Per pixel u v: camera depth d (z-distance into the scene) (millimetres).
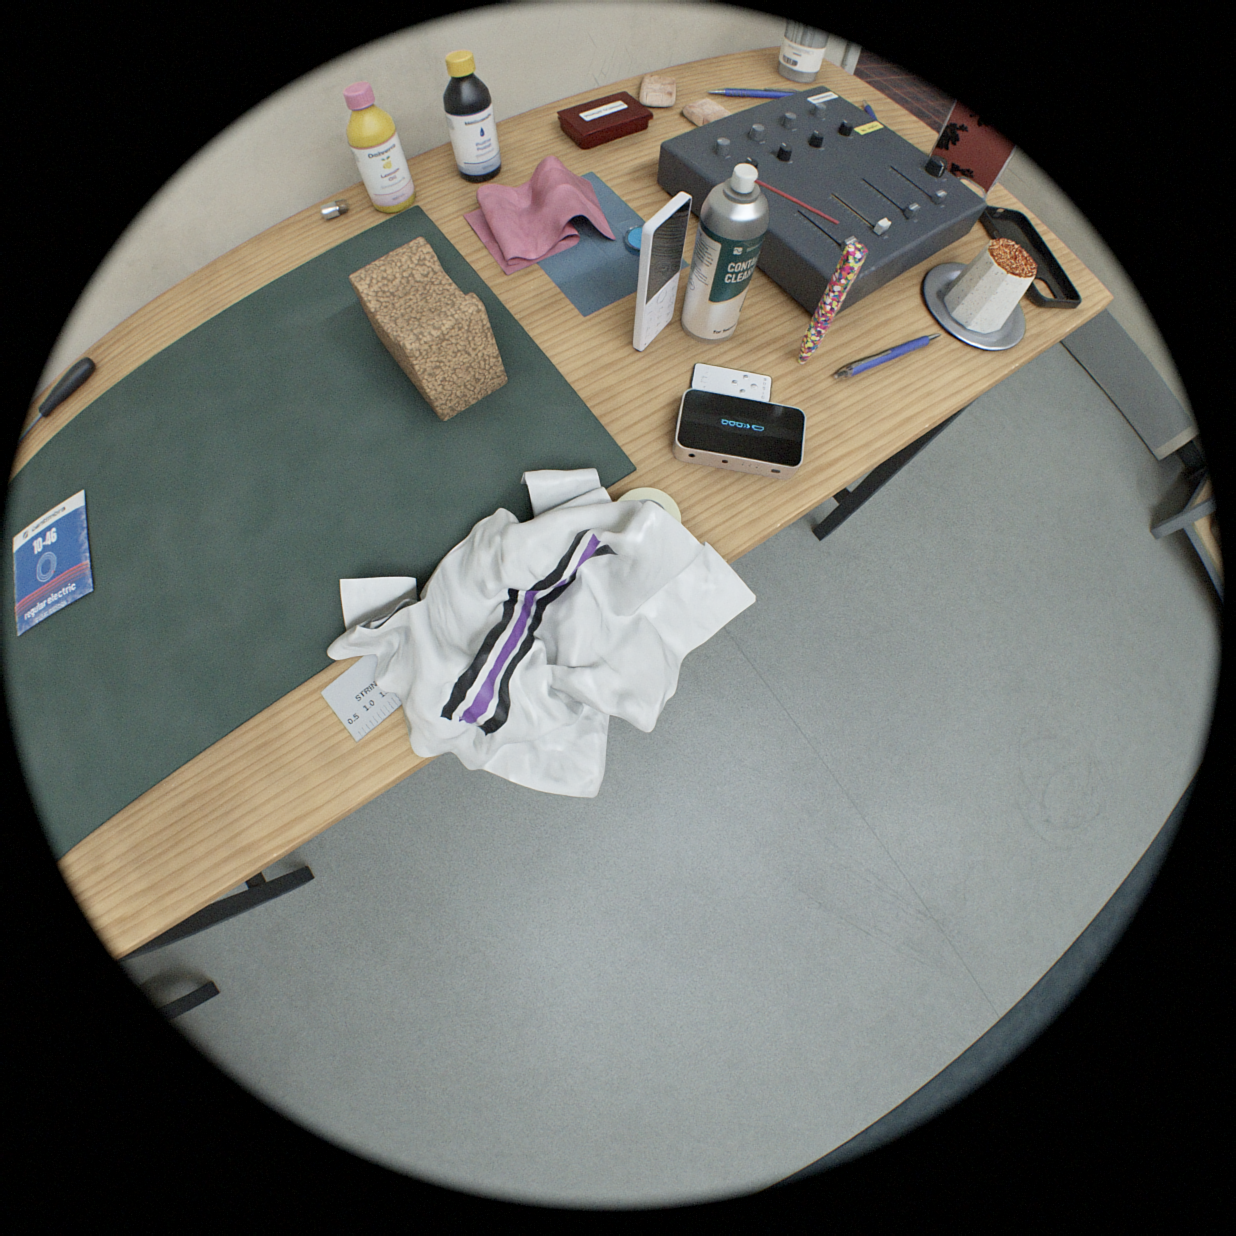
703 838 1173
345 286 492
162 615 406
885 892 1144
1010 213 544
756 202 354
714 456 433
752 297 498
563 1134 1001
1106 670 1280
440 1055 1043
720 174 470
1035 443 1450
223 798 375
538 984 1089
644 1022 1071
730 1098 1027
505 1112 1012
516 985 1087
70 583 407
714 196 359
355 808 393
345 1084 1014
